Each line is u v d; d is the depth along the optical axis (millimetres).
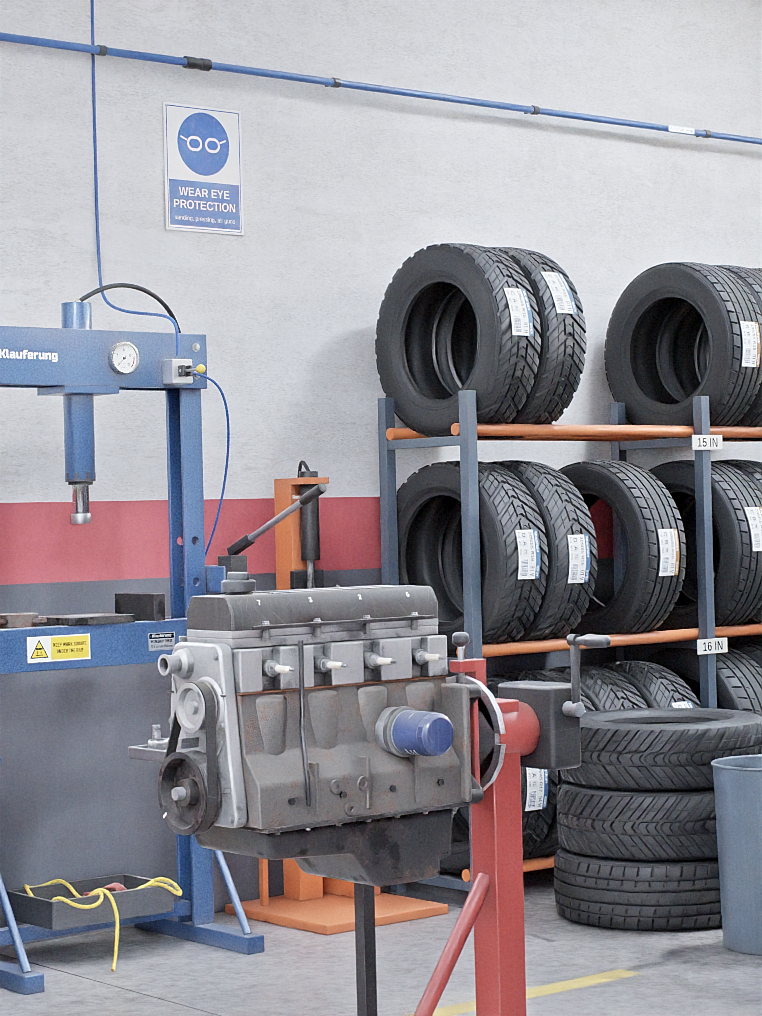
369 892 4378
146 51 6718
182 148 6791
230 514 6886
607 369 7890
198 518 6376
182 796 3639
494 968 4060
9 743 6365
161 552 6717
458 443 6812
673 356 8124
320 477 6807
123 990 5721
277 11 7044
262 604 3690
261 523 6963
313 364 7110
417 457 7387
